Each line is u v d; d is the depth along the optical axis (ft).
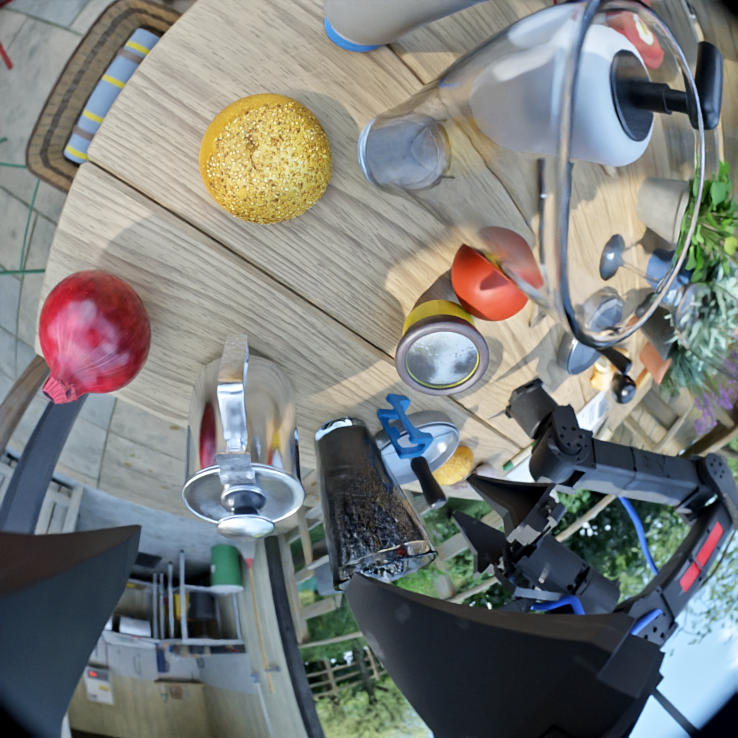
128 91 0.282
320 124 0.410
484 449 1.426
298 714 3.151
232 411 0.431
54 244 0.377
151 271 0.507
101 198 0.381
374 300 0.717
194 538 6.292
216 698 4.674
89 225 0.397
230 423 0.441
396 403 0.889
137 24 0.932
